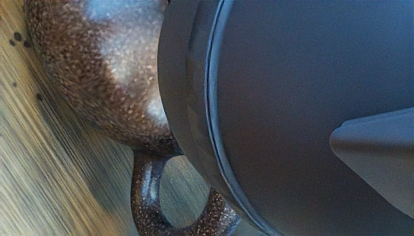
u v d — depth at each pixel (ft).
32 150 0.781
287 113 0.265
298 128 0.262
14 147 0.765
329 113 0.251
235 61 0.288
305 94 0.257
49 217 0.790
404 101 0.234
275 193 0.289
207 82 0.304
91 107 0.697
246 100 0.283
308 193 0.271
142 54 0.661
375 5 0.243
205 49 0.304
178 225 0.937
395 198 0.231
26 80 0.784
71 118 0.824
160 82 0.372
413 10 0.236
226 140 0.304
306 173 0.266
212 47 0.300
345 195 0.259
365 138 0.211
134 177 0.797
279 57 0.267
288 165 0.272
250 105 0.281
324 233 0.283
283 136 0.269
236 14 0.294
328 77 0.250
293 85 0.261
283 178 0.278
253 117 0.281
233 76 0.290
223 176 0.315
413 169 0.198
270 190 0.291
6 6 0.773
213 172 0.324
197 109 0.313
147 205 0.788
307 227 0.289
